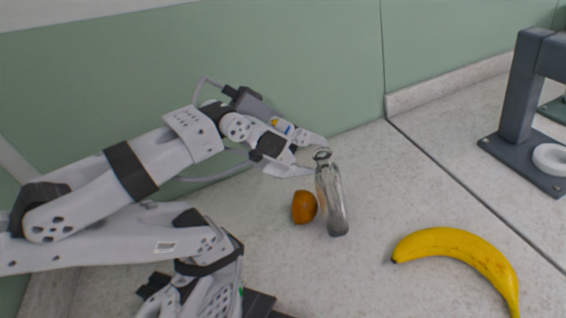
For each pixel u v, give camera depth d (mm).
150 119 473
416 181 549
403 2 605
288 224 492
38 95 395
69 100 413
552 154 559
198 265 309
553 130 639
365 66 633
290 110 592
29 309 351
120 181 218
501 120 593
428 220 479
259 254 451
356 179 565
